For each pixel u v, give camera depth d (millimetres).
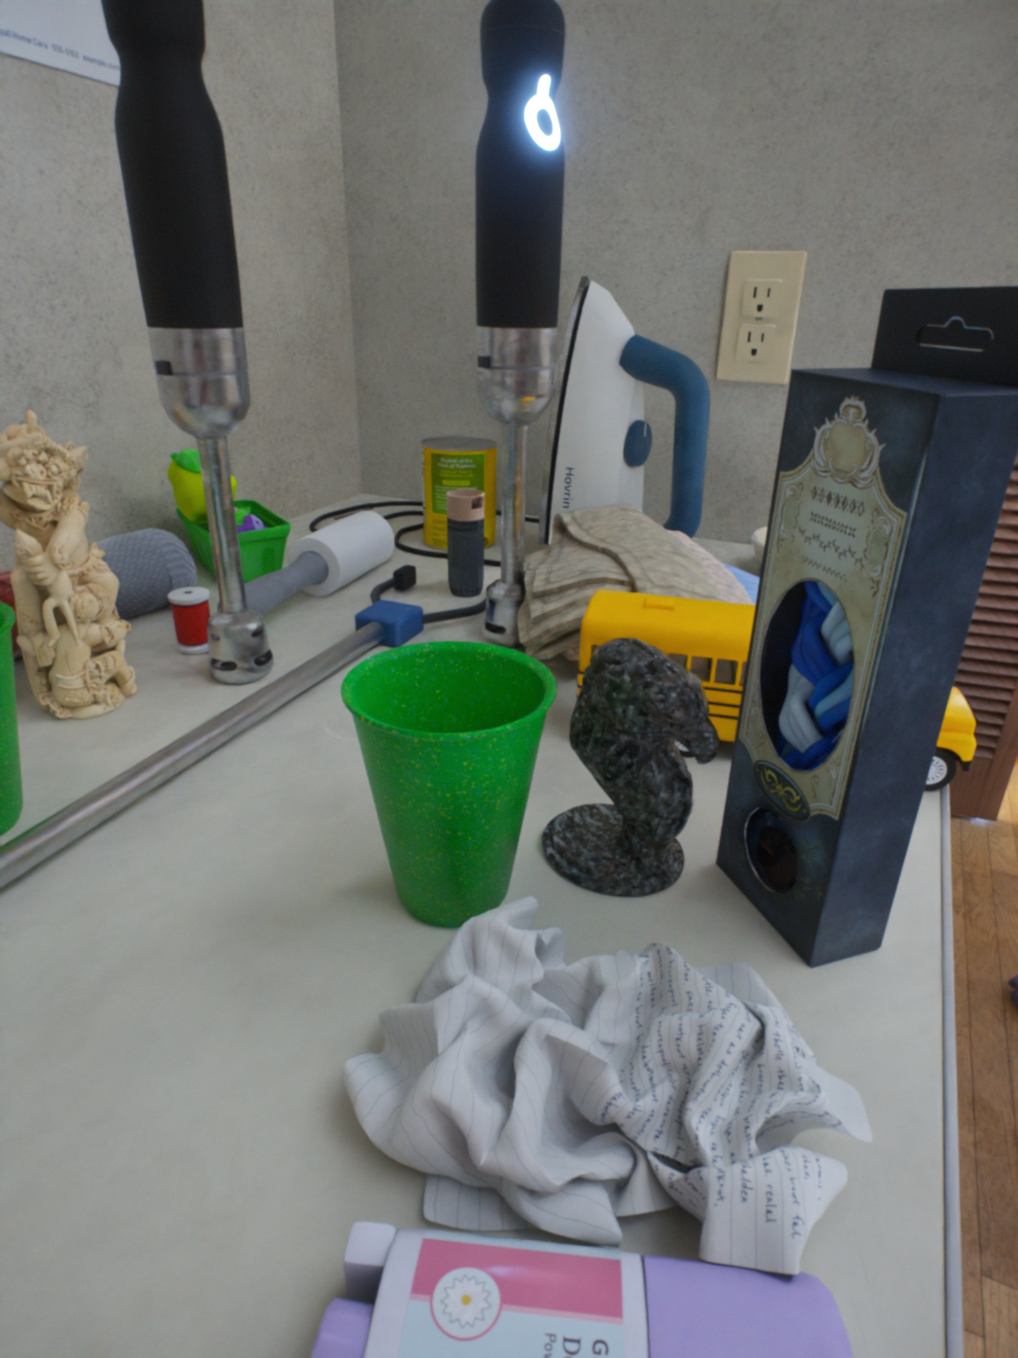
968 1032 1439
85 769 464
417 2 824
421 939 349
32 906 363
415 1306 199
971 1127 1276
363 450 1050
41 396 654
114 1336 217
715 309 820
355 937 350
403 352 976
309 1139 267
